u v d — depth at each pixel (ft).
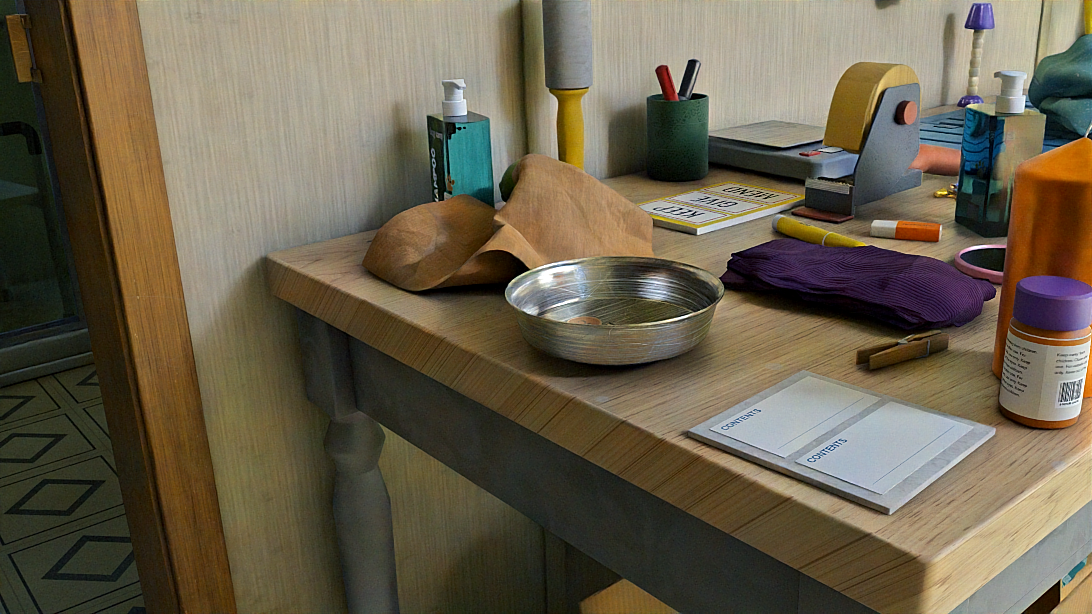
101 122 2.727
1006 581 1.965
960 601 1.534
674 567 2.103
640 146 4.116
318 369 3.148
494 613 4.219
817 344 2.240
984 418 1.860
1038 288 1.771
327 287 2.810
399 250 2.825
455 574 4.023
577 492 2.317
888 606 1.510
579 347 2.071
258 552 3.413
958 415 1.876
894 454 1.710
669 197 3.529
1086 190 1.793
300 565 3.536
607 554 2.282
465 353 2.306
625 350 2.056
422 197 3.498
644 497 2.126
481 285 2.737
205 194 3.002
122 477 3.379
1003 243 2.932
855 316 2.400
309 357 3.182
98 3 2.651
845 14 4.781
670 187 3.792
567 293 2.447
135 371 2.961
